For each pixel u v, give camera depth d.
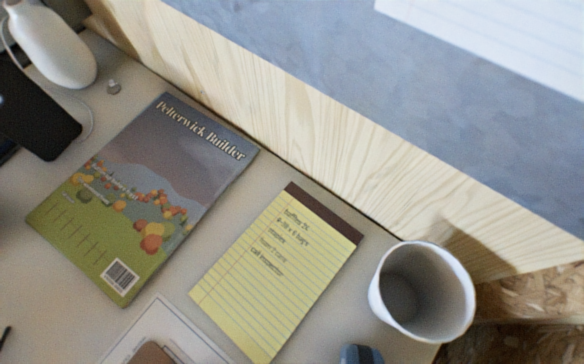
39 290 0.388
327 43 0.229
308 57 0.255
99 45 0.591
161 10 0.367
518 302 0.362
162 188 0.438
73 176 0.450
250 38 0.288
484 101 0.183
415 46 0.185
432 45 0.178
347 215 0.423
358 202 0.410
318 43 0.235
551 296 0.312
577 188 0.186
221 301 0.370
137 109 0.517
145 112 0.501
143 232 0.409
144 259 0.393
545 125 0.170
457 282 0.294
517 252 0.273
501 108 0.179
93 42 0.595
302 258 0.390
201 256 0.403
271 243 0.400
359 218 0.421
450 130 0.215
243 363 0.347
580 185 0.183
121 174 0.450
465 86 0.183
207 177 0.444
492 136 0.197
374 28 0.194
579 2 0.123
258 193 0.442
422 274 0.346
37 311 0.377
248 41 0.293
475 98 0.185
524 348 0.473
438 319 0.307
